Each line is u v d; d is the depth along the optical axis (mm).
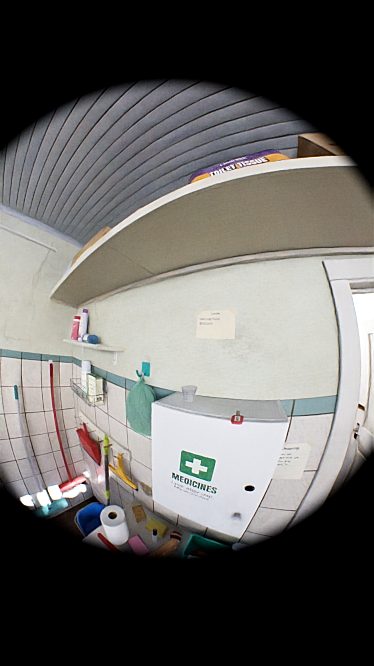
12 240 479
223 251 375
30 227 578
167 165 426
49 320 797
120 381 580
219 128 212
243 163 179
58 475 464
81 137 205
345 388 149
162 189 580
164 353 485
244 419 209
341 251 188
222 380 363
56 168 305
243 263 389
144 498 356
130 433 495
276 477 171
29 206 450
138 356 547
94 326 791
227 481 163
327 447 124
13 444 321
